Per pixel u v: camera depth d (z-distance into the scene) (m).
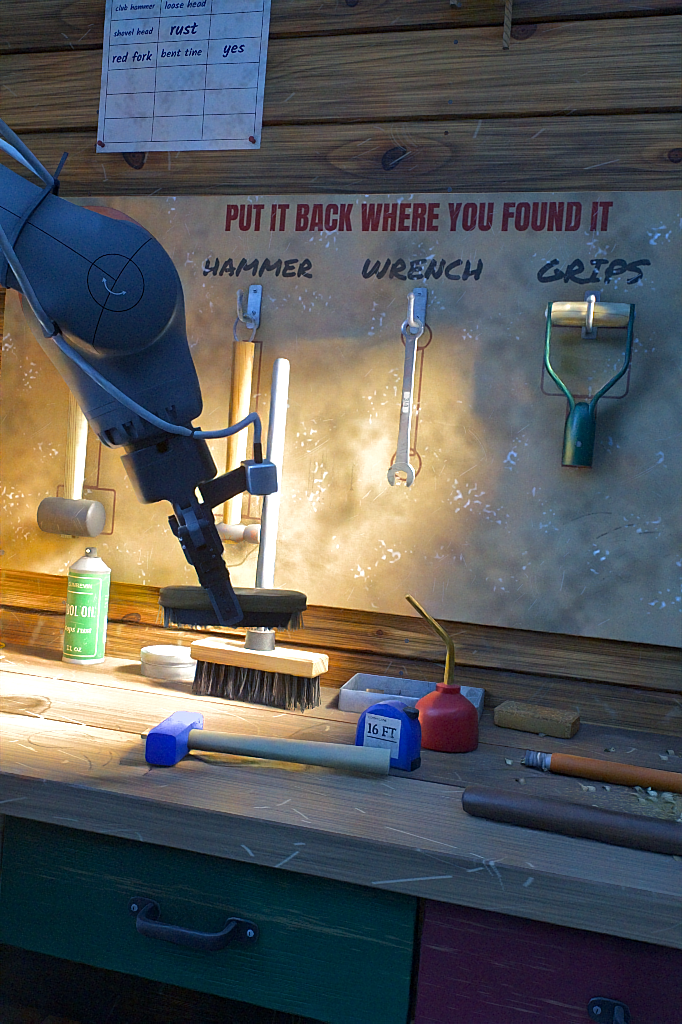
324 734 1.180
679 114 1.324
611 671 1.354
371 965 0.868
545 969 0.825
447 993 0.849
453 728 1.141
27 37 1.613
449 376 1.398
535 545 1.365
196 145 1.526
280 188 1.489
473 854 0.822
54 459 1.584
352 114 1.455
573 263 1.348
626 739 1.285
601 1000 0.809
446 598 1.401
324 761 1.009
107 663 1.517
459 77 1.409
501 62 1.392
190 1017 1.541
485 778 1.051
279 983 0.893
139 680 1.410
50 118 1.602
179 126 1.534
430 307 1.405
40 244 0.678
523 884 0.800
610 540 1.336
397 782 1.010
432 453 1.406
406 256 1.415
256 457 0.807
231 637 1.522
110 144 1.569
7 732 1.082
